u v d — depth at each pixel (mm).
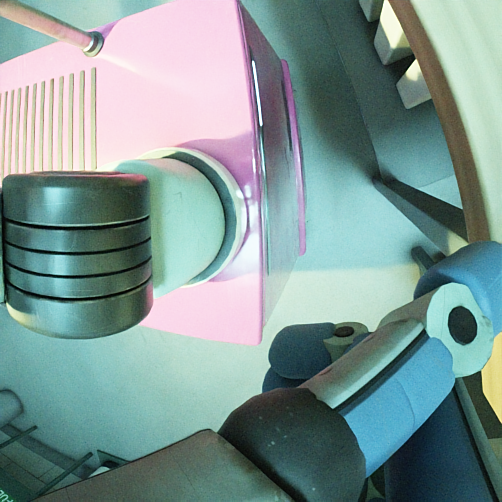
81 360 1099
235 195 348
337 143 825
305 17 961
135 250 217
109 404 960
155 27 511
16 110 674
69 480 783
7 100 703
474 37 90
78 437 973
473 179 85
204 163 371
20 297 191
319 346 51
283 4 1014
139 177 248
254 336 311
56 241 195
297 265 793
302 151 802
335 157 819
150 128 474
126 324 191
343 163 801
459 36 95
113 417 928
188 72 460
